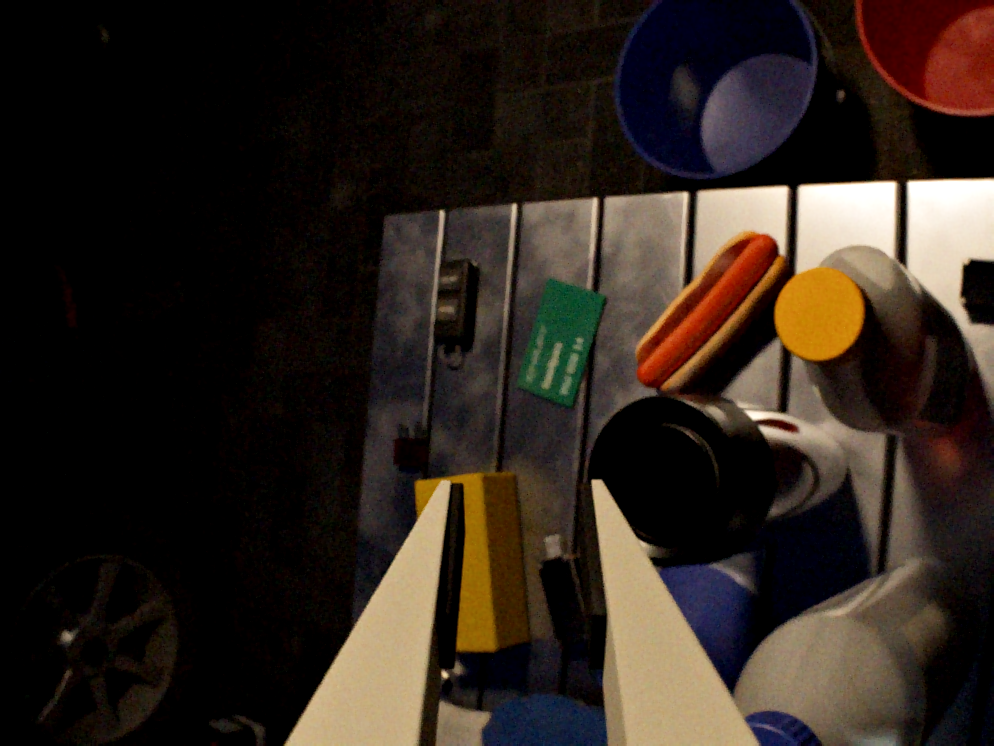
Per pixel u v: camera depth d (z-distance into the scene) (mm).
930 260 527
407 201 1783
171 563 1943
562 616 649
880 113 1238
